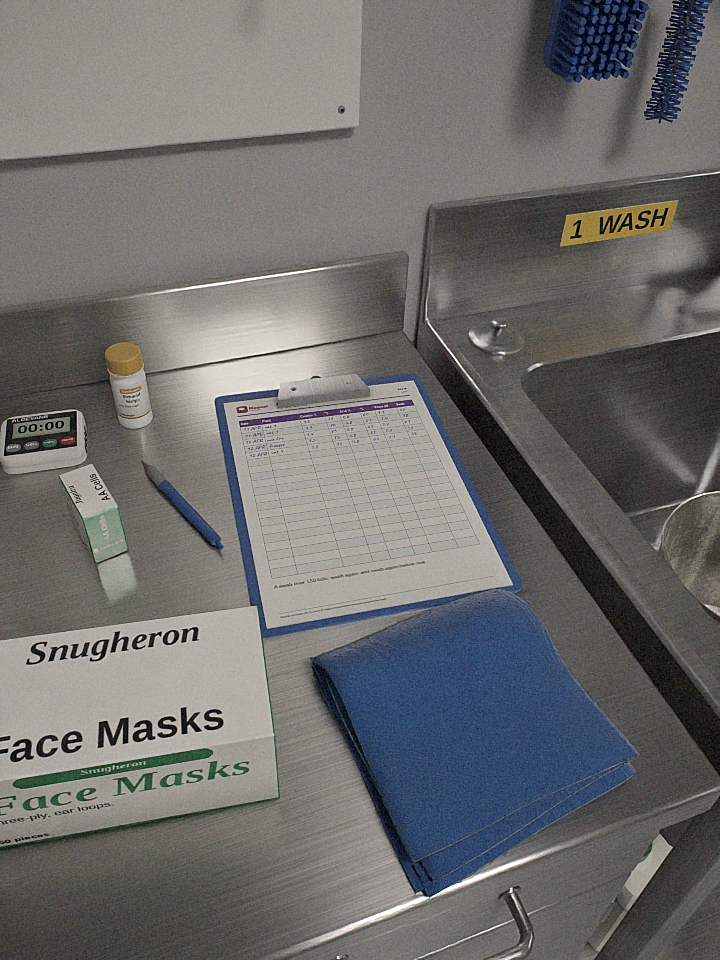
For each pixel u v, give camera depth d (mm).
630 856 671
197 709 495
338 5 723
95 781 479
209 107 742
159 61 703
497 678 587
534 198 928
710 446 1151
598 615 666
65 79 687
